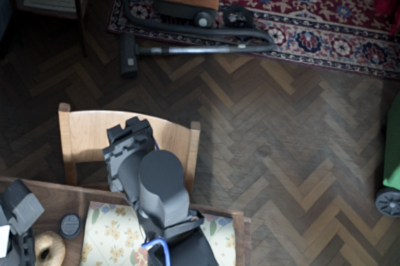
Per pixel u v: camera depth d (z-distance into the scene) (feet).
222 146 6.944
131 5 8.408
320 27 8.793
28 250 2.523
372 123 7.622
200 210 3.468
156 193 1.615
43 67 7.331
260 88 7.717
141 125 1.950
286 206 6.514
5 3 7.264
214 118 7.231
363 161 7.152
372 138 7.440
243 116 7.327
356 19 9.083
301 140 7.216
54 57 7.480
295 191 6.674
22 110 6.816
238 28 8.434
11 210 2.178
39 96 7.001
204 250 1.750
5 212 2.168
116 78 7.410
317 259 6.125
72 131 3.543
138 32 8.039
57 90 7.112
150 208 1.694
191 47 7.801
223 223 3.364
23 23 7.814
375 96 7.985
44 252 3.131
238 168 6.762
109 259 3.150
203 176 6.604
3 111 6.762
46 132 6.658
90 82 7.290
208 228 3.308
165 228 1.684
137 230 3.230
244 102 7.495
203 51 7.852
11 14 7.550
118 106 7.099
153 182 1.638
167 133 3.580
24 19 7.869
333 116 7.590
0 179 3.390
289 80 7.916
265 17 8.735
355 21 9.043
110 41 7.854
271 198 6.553
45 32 7.765
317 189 6.745
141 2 8.491
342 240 6.334
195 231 1.847
